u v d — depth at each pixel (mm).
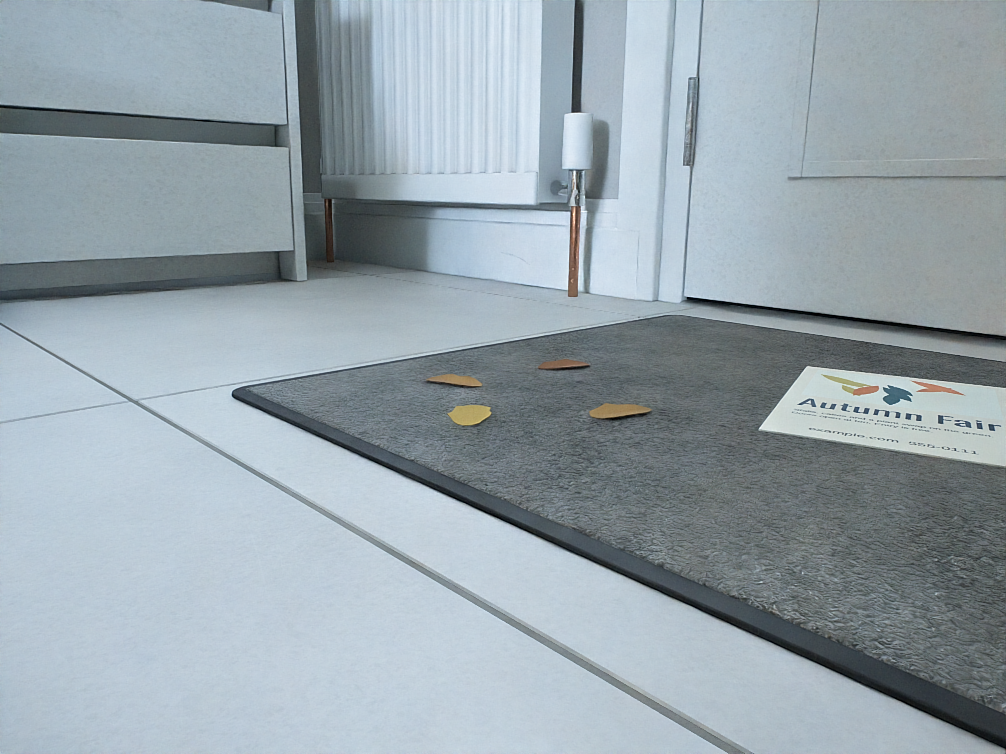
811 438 473
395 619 279
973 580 302
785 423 500
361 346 759
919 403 551
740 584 296
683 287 1068
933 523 354
